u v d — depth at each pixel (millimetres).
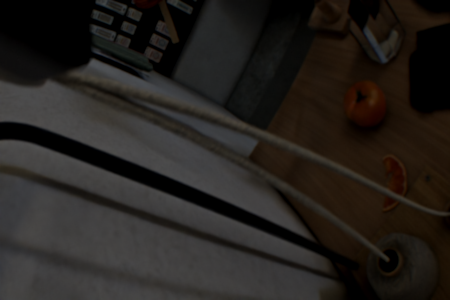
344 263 172
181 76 1823
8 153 191
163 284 131
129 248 148
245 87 1623
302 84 374
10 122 147
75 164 211
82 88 71
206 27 1581
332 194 266
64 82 71
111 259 136
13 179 168
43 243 131
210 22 1553
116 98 71
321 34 316
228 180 323
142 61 899
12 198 152
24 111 268
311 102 346
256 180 393
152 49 1687
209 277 145
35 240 131
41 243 131
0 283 104
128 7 1600
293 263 195
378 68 184
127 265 136
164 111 547
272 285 155
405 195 130
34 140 153
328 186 278
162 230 174
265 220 163
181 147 361
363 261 168
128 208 183
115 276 127
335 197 258
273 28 1339
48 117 275
